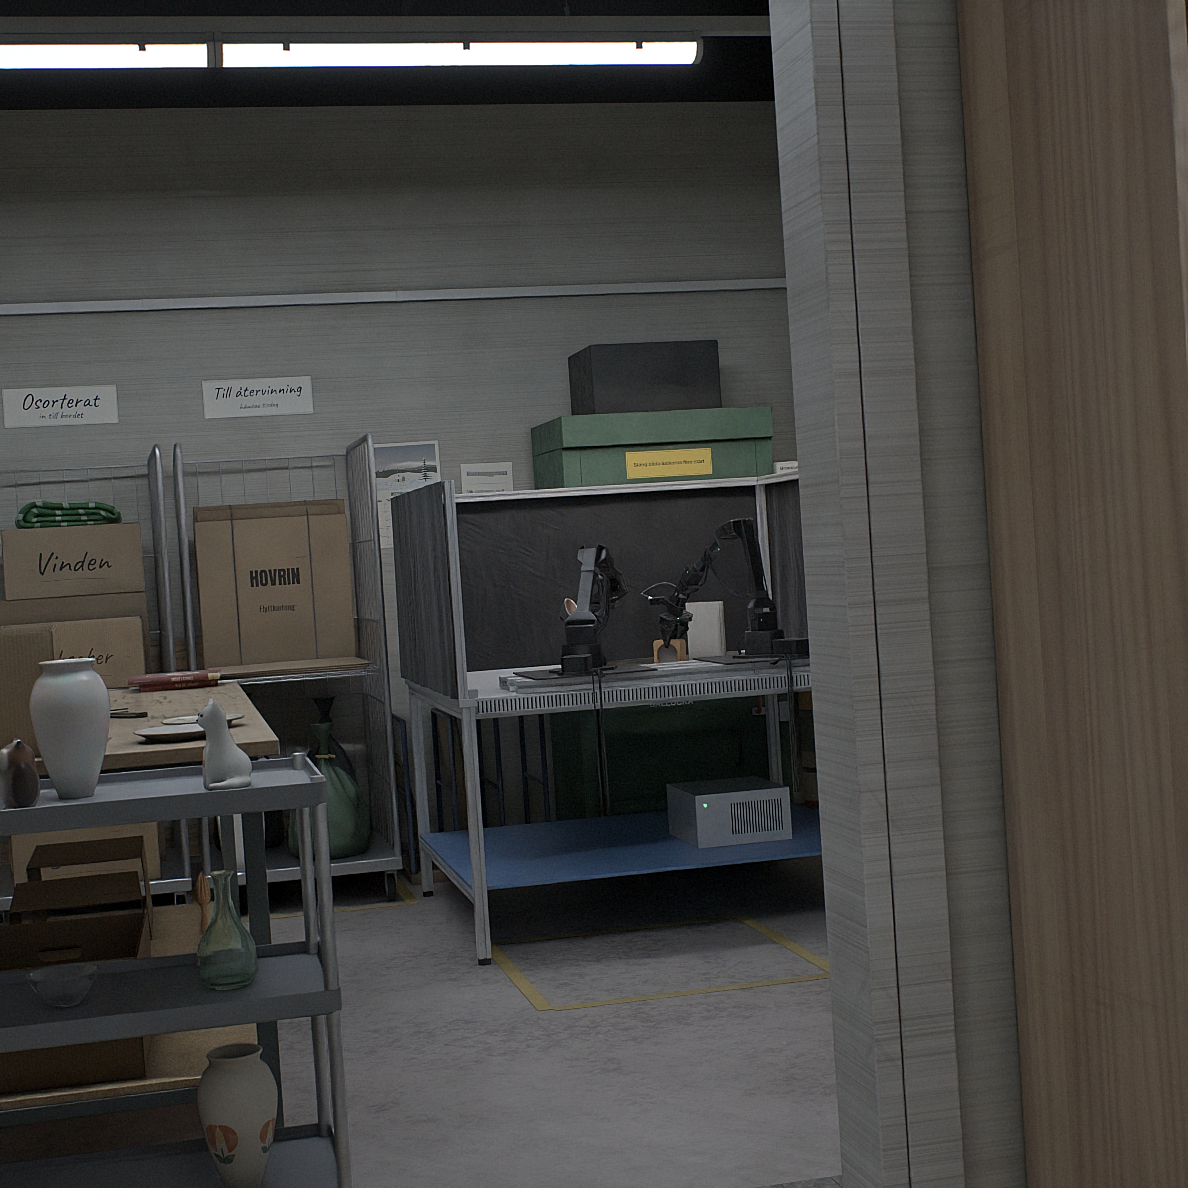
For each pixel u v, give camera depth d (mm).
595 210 7770
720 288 7865
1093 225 1664
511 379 7700
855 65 1875
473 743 5627
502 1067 4507
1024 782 1877
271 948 3547
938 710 1915
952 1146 1911
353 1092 4377
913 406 1892
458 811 7466
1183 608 1562
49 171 7287
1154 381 1582
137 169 7360
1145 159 1571
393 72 7578
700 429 7222
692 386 7348
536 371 7722
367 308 7566
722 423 7241
